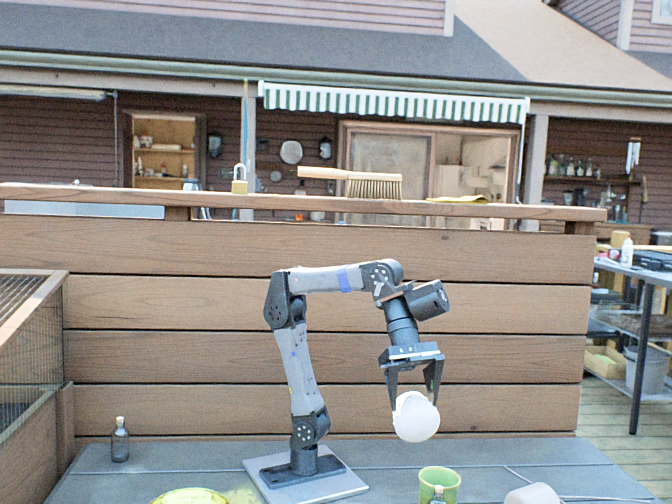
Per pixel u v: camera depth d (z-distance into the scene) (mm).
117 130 6987
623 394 3636
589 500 1216
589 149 7627
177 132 8302
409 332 1064
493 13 8172
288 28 6585
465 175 10648
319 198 1425
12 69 5375
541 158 6101
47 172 6952
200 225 1418
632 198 7891
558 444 1472
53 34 5639
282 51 5898
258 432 1509
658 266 3062
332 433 1546
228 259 1438
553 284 1628
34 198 1344
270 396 1499
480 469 1323
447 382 1554
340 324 1495
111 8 6492
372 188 1487
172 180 8366
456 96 5710
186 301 1439
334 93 5565
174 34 6005
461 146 12150
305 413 1192
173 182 8392
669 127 7788
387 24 6881
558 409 1603
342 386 1519
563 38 7422
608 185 7381
